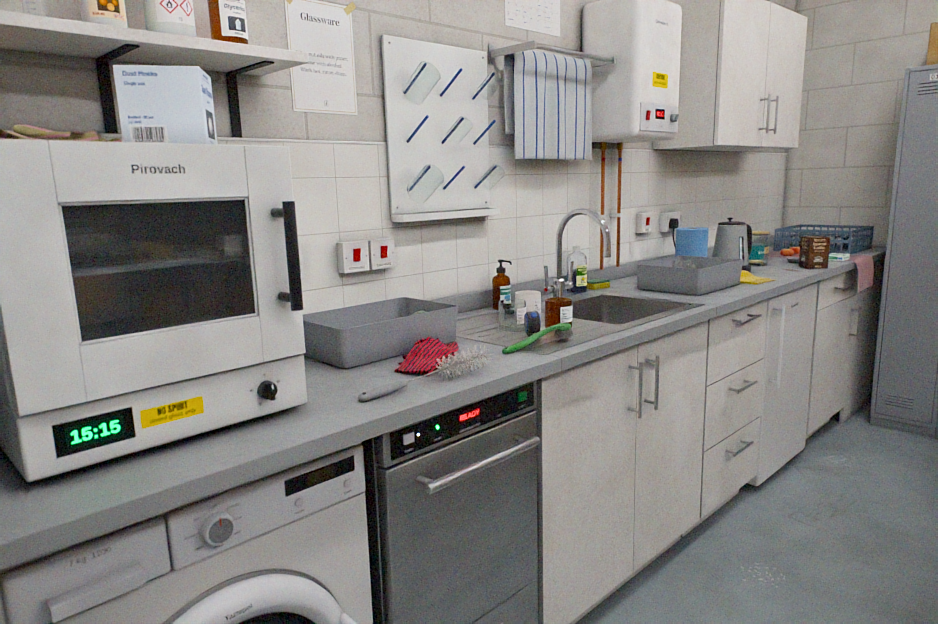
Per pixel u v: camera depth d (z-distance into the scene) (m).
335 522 1.263
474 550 1.508
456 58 2.031
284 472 1.170
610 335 1.808
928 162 3.137
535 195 2.396
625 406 1.913
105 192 0.965
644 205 2.930
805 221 3.984
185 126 1.176
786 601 2.072
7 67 1.269
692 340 2.162
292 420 1.216
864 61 3.643
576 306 2.337
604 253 2.152
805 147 3.920
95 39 1.197
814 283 2.930
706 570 2.243
